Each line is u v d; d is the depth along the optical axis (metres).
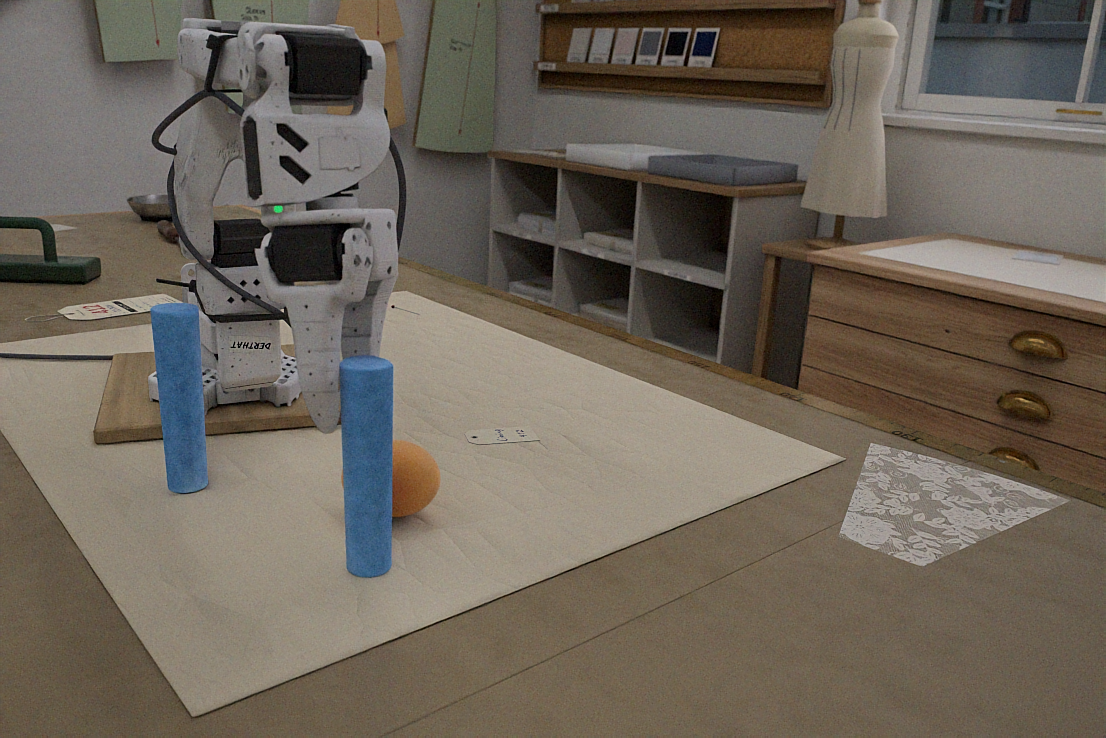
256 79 0.407
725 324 2.501
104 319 0.865
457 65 3.191
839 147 2.262
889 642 0.419
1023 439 1.699
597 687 0.379
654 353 0.843
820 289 1.984
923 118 2.357
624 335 0.895
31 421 0.617
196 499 0.520
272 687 0.369
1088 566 0.496
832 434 0.668
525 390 0.725
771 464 0.607
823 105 2.576
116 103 2.593
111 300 0.933
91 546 0.465
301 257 0.404
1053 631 0.434
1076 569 0.492
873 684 0.389
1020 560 0.499
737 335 2.549
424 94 3.137
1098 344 1.574
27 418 0.622
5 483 0.530
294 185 0.404
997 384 1.721
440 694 0.370
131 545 0.468
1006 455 1.712
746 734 0.356
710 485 0.571
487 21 3.222
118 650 0.387
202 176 0.551
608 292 3.185
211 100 0.541
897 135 2.443
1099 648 0.421
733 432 0.660
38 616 0.407
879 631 0.428
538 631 0.416
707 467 0.598
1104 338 1.565
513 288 3.281
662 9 2.910
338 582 0.445
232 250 0.573
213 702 0.357
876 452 0.636
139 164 2.675
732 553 0.493
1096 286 1.765
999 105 2.348
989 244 2.201
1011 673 0.400
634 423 0.668
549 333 0.891
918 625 0.434
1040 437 1.675
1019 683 0.394
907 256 1.980
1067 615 0.448
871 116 2.225
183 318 0.497
